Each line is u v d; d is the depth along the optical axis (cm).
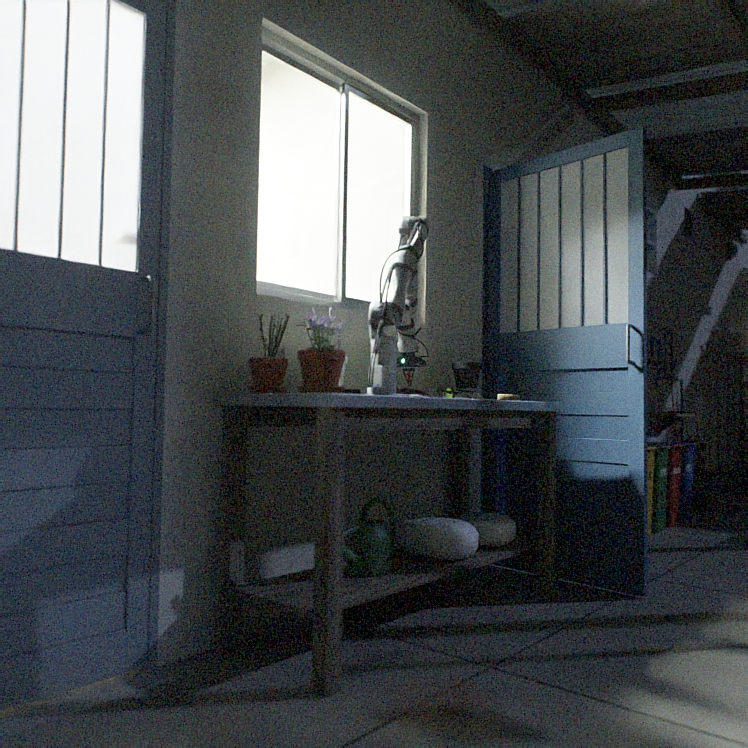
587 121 456.7
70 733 161.9
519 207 340.7
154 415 205.5
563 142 427.5
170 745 156.9
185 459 212.8
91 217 192.4
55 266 182.9
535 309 332.4
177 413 210.9
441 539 248.8
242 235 231.6
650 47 384.2
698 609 272.9
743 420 755.1
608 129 482.1
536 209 334.4
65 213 186.7
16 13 177.7
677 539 425.2
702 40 367.8
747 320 808.3
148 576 202.4
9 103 176.0
